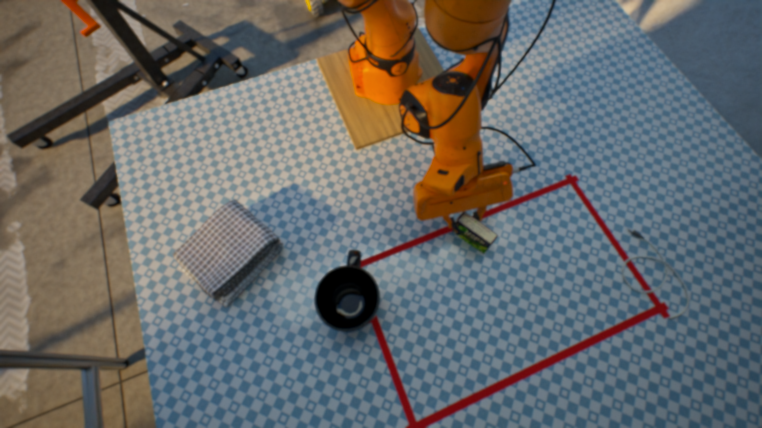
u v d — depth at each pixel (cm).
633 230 88.6
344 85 104.2
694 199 92.3
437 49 111.0
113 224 187.0
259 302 83.2
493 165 76.3
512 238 88.6
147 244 88.4
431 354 79.0
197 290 84.2
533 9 117.0
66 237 184.5
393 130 98.5
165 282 84.9
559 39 112.3
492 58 65.5
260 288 84.3
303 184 94.2
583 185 93.9
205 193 93.3
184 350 79.5
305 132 100.1
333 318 79.5
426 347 79.5
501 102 103.6
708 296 83.5
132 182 94.6
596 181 94.3
